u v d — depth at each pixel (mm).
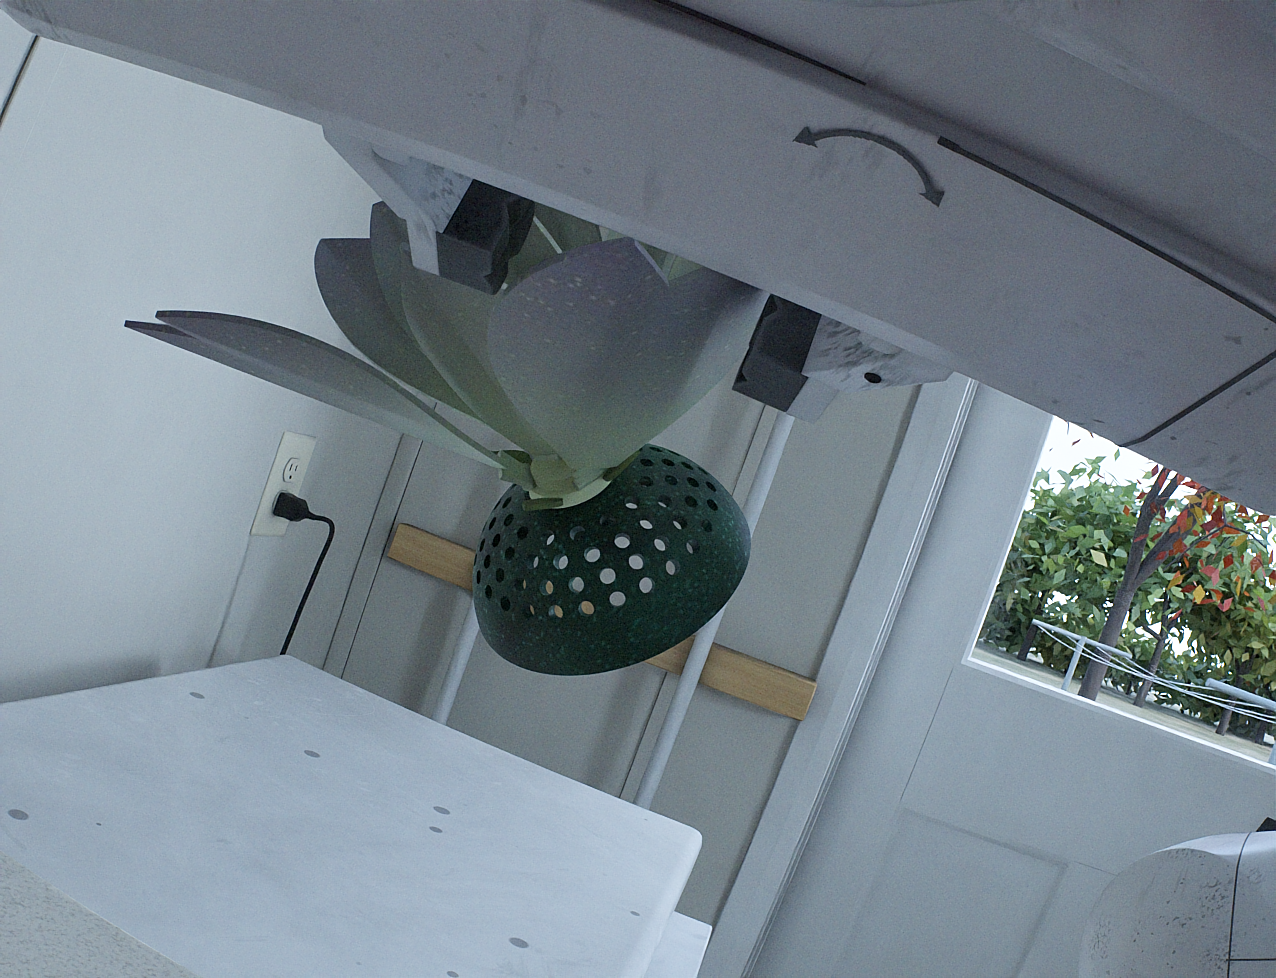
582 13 92
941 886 1391
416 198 150
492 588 240
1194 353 102
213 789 660
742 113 97
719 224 114
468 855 724
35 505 774
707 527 240
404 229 243
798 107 94
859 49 87
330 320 1143
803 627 1345
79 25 117
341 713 934
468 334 204
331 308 252
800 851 1389
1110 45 68
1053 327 108
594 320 166
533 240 212
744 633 1357
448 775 880
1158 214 91
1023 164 91
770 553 1356
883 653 1420
